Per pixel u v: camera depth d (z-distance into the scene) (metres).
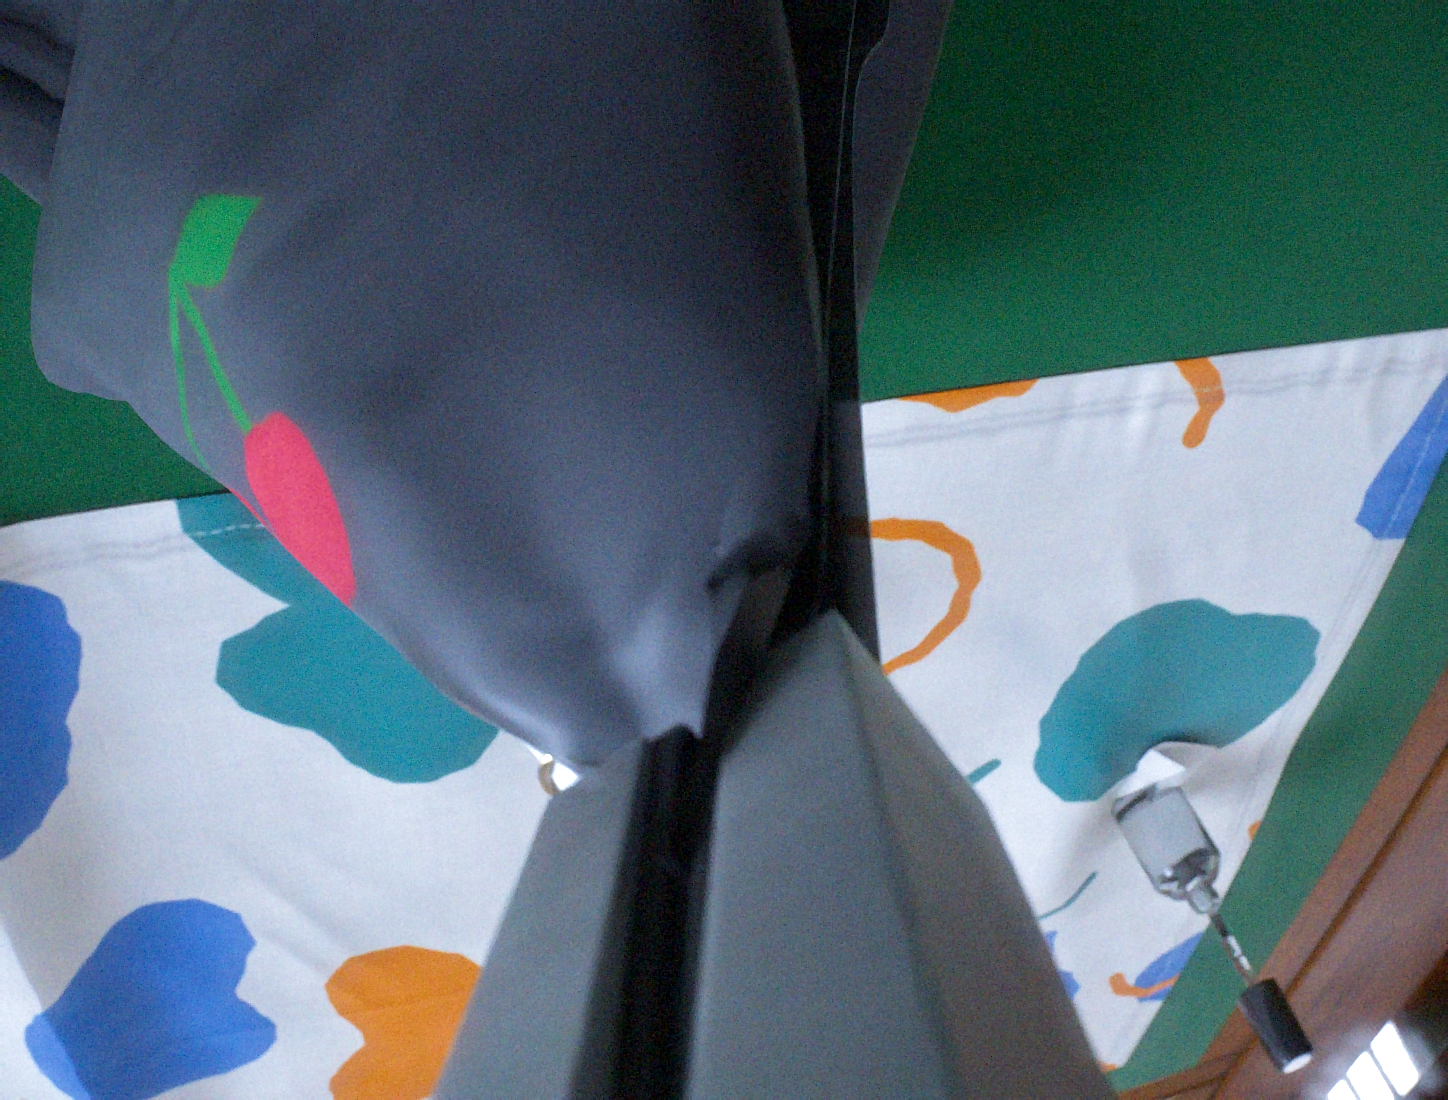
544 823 0.073
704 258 0.085
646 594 0.082
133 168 0.121
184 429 0.115
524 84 0.094
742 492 0.079
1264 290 0.293
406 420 0.092
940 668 0.343
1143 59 0.245
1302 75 0.257
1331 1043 0.639
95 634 0.260
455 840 0.332
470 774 0.318
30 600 0.249
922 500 0.303
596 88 0.091
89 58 0.141
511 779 0.324
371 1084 0.397
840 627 0.070
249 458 0.106
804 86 0.122
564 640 0.085
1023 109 0.246
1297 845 0.475
